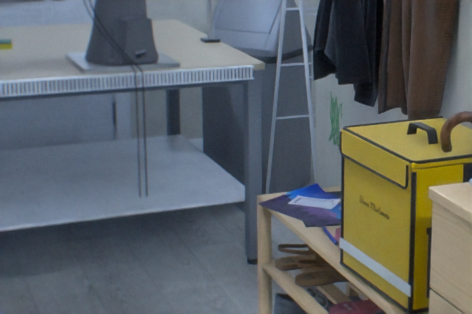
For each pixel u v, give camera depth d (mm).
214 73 3612
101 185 3957
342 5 2963
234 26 4507
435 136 2427
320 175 3644
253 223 3844
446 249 2053
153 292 3611
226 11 4559
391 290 2410
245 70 3663
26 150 4396
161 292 3612
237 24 4509
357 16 2968
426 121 2636
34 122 4869
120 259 3897
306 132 4767
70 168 4161
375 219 2446
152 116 5101
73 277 3720
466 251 1983
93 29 3582
